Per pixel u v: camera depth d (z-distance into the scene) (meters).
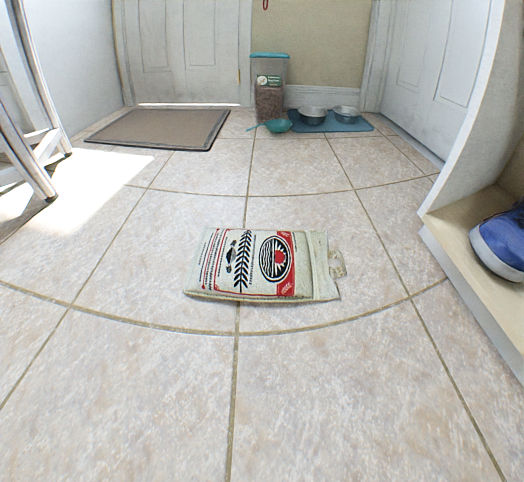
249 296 0.211
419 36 0.765
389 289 0.232
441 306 0.180
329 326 0.182
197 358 0.119
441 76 0.658
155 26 0.842
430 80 0.718
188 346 0.130
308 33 1.005
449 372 0.094
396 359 0.124
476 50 0.467
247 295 0.211
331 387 0.103
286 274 0.246
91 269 0.173
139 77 0.935
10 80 0.271
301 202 0.459
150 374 0.087
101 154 0.491
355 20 1.004
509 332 0.075
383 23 0.954
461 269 0.164
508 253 0.124
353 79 1.157
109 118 0.780
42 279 0.119
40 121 0.383
